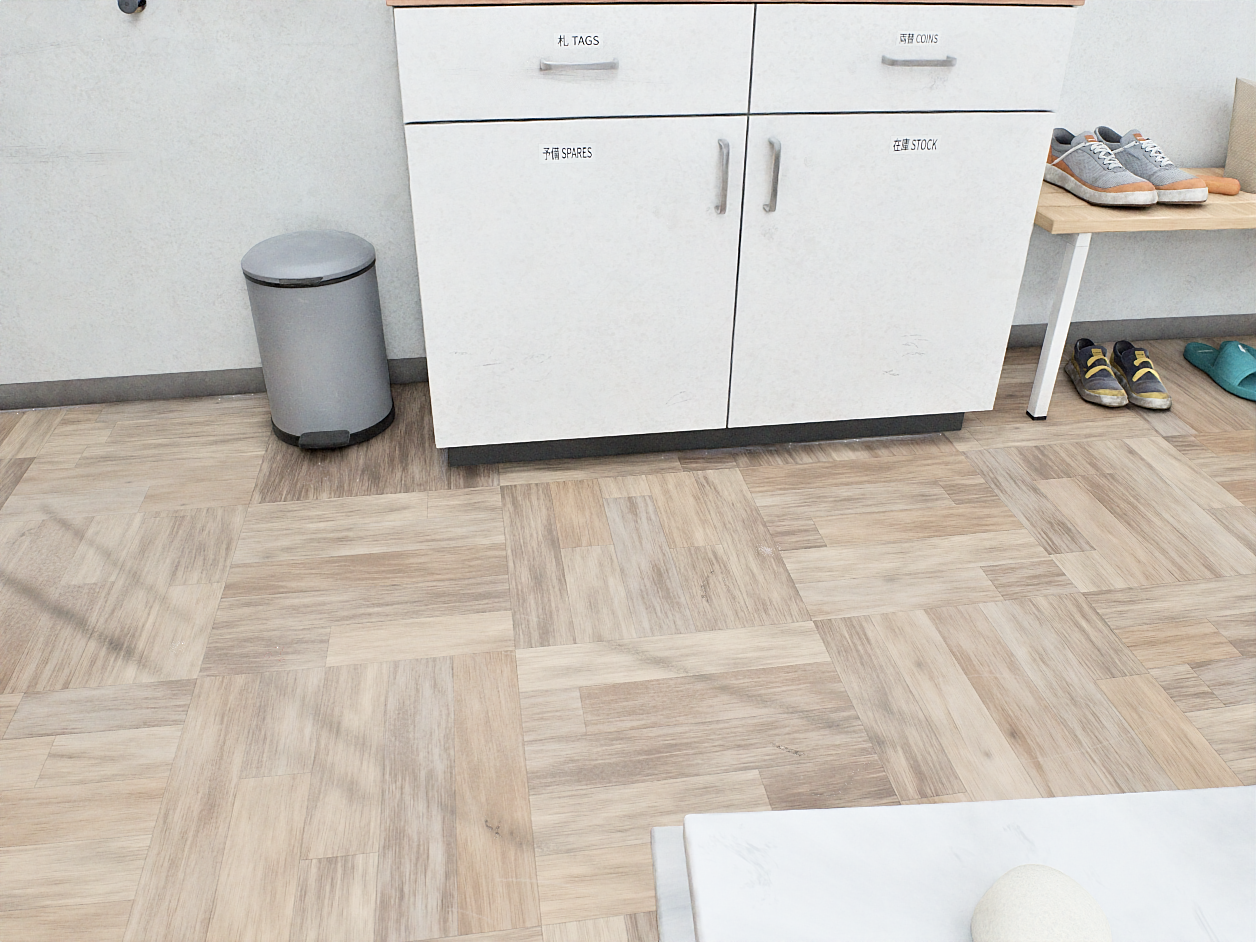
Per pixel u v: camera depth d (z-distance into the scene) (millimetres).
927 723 1328
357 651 1444
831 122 1586
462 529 1713
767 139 1585
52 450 1933
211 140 1870
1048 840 572
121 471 1867
